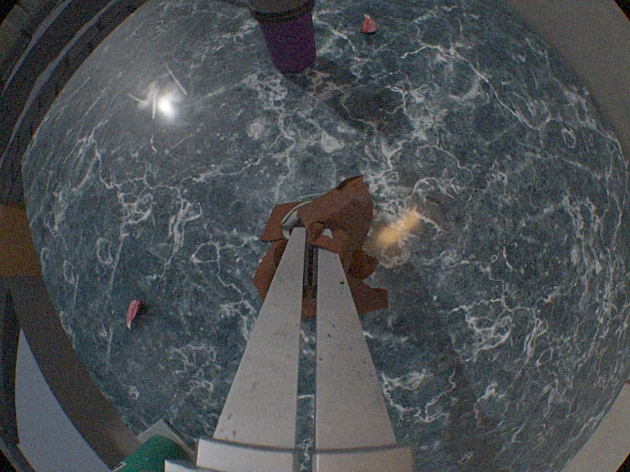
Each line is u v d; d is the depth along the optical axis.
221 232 0.346
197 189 0.353
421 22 0.355
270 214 0.336
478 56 0.344
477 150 0.333
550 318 0.304
